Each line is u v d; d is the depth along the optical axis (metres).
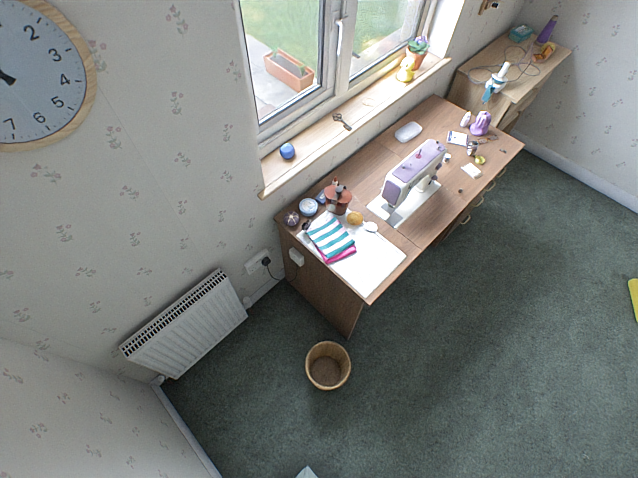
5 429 0.720
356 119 1.638
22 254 0.839
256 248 1.728
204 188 1.162
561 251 2.347
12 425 0.746
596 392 1.896
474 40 2.048
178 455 1.455
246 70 1.170
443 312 2.127
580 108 2.382
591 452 1.753
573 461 1.733
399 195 1.454
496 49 2.191
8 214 0.755
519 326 2.083
